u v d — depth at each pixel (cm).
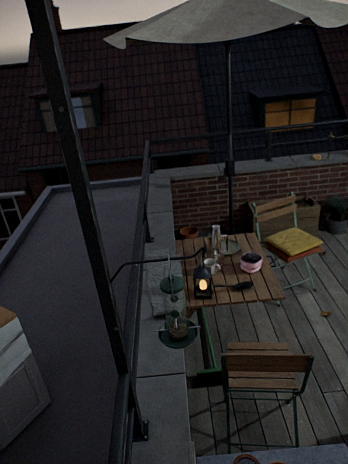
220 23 221.4
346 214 423.3
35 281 381.2
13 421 226.4
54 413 242.7
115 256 409.5
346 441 208.6
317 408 227.9
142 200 250.6
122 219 490.6
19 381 224.3
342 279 335.6
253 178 397.6
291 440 212.4
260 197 408.8
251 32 205.6
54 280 379.5
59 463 213.5
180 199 406.3
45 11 73.0
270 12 210.1
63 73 80.2
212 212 415.5
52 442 225.1
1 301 356.5
